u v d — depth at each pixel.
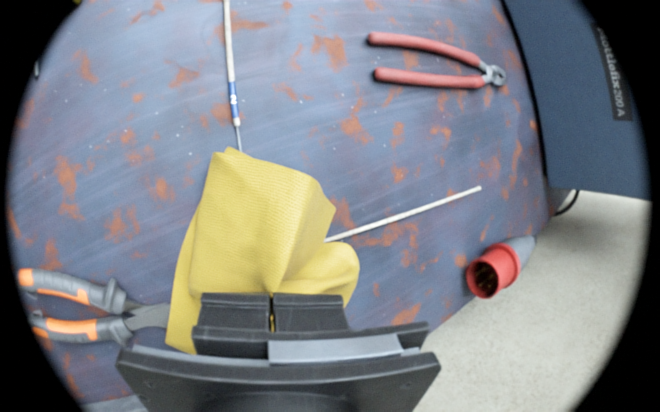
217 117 0.218
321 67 0.249
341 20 0.251
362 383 0.073
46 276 0.141
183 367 0.065
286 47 0.233
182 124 0.206
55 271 0.162
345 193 0.274
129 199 0.194
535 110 0.428
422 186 0.313
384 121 0.283
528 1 0.312
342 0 0.248
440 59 0.309
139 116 0.189
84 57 0.154
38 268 0.151
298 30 0.235
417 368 0.074
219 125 0.219
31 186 0.145
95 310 0.182
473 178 0.351
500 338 0.355
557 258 0.458
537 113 0.432
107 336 0.171
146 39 0.179
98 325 0.168
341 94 0.261
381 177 0.289
